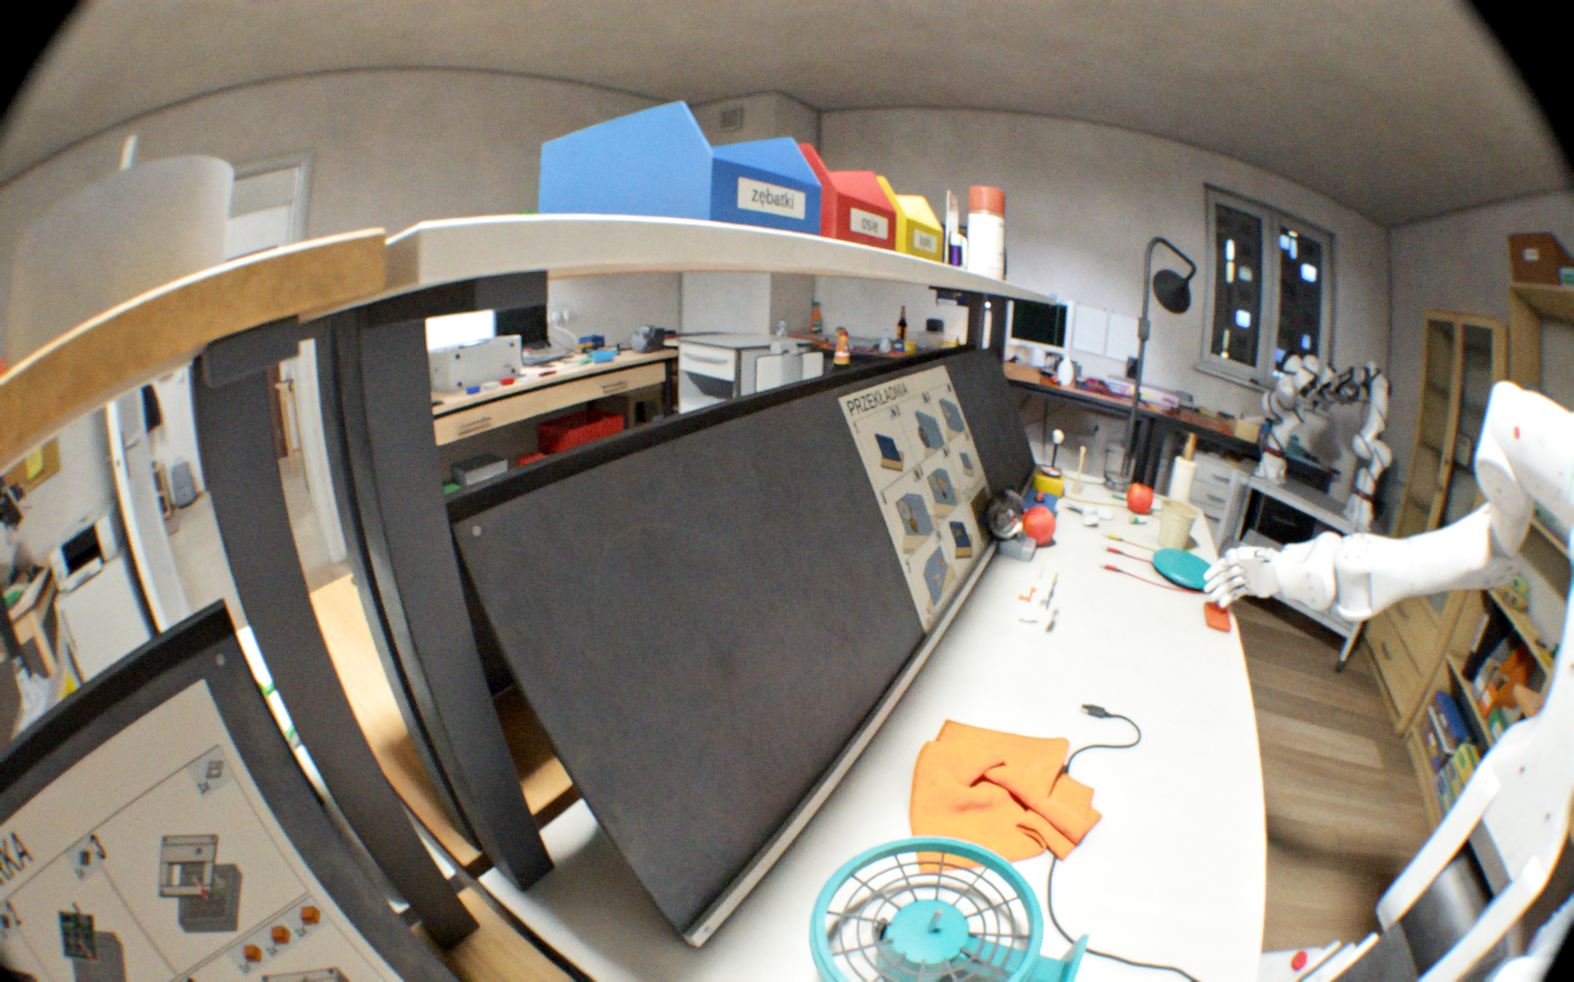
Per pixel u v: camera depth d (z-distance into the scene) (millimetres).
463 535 309
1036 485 1235
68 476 780
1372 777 1032
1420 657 1079
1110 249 2936
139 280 56
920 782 493
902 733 580
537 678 328
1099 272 3042
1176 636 724
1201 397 2941
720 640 451
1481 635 665
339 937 178
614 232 179
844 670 567
